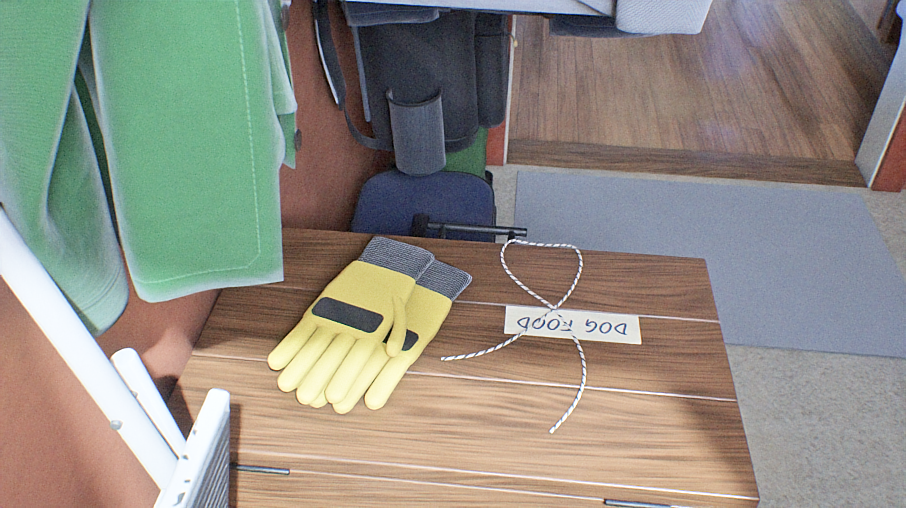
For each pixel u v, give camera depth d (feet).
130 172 1.553
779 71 8.399
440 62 4.218
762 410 4.828
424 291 2.998
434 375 2.763
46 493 2.047
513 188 6.632
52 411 2.046
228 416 1.682
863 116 7.674
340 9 4.873
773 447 4.616
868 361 5.159
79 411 2.178
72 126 1.621
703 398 2.702
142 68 1.451
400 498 2.566
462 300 3.059
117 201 1.600
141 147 1.531
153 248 1.640
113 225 2.005
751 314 5.463
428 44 4.151
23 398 1.917
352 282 2.932
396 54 4.205
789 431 4.708
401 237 3.356
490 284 3.132
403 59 4.219
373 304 2.843
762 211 6.404
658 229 6.196
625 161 6.953
